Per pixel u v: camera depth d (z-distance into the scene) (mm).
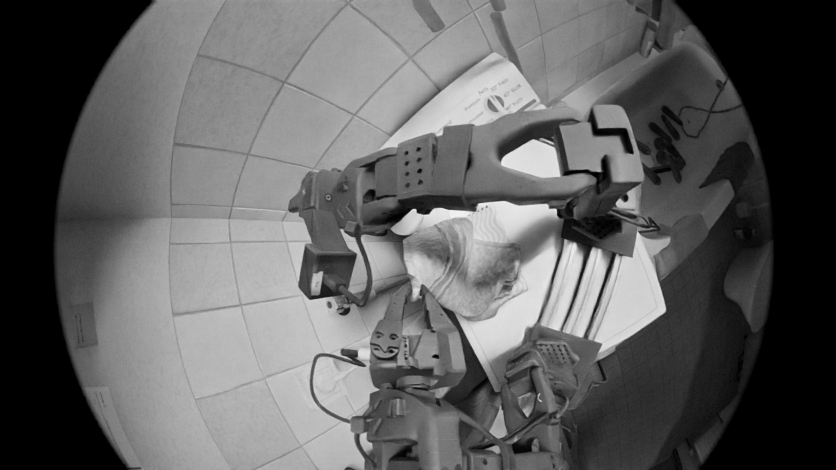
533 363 222
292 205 213
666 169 506
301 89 238
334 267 163
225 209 346
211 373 209
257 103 214
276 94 222
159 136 127
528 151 328
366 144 422
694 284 463
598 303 267
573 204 182
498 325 371
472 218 391
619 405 687
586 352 256
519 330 348
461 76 326
